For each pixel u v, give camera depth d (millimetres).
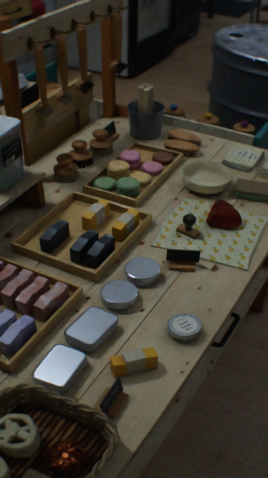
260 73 2238
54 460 893
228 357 2016
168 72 4055
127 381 1067
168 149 1686
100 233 1405
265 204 1520
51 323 1152
